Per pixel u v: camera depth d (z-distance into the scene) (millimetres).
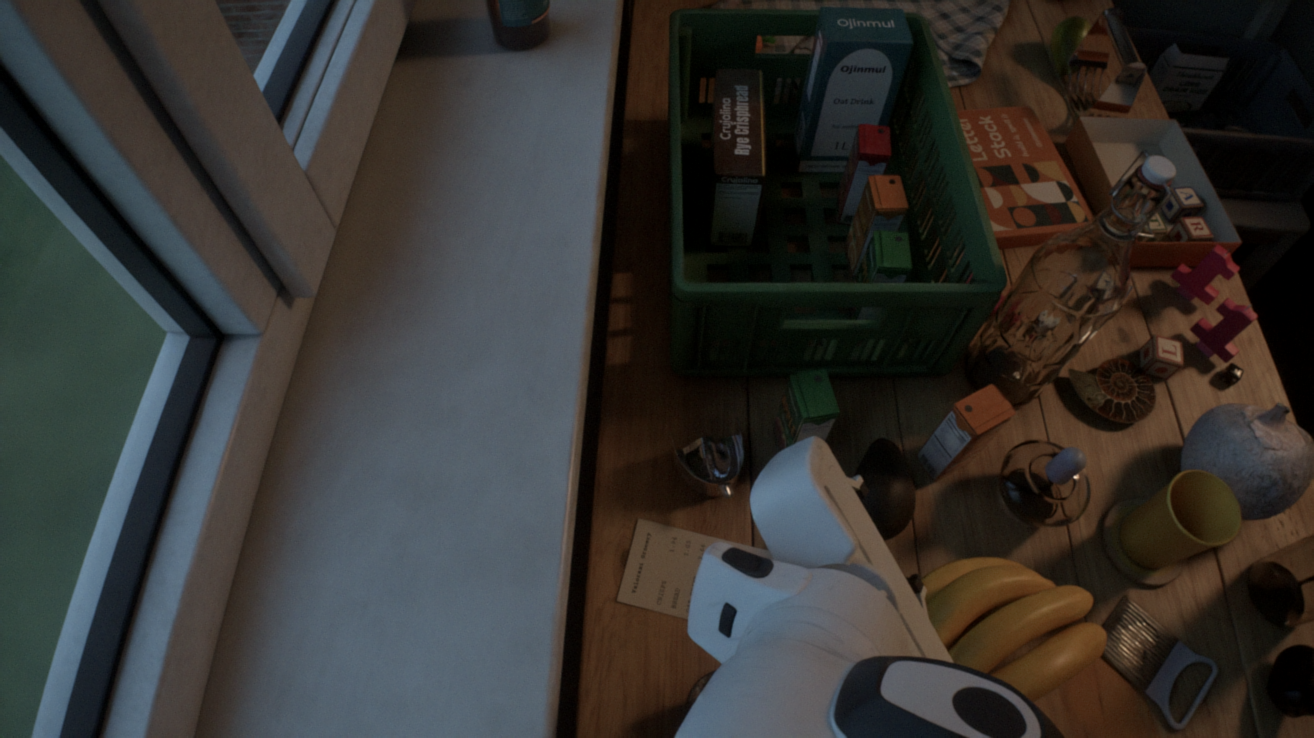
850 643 382
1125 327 844
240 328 488
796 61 918
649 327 843
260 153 441
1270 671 647
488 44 725
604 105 681
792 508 476
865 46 784
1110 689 646
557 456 507
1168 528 633
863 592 421
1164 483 747
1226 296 867
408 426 519
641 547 716
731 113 830
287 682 432
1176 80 1304
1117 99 946
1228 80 1408
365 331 558
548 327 560
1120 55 920
